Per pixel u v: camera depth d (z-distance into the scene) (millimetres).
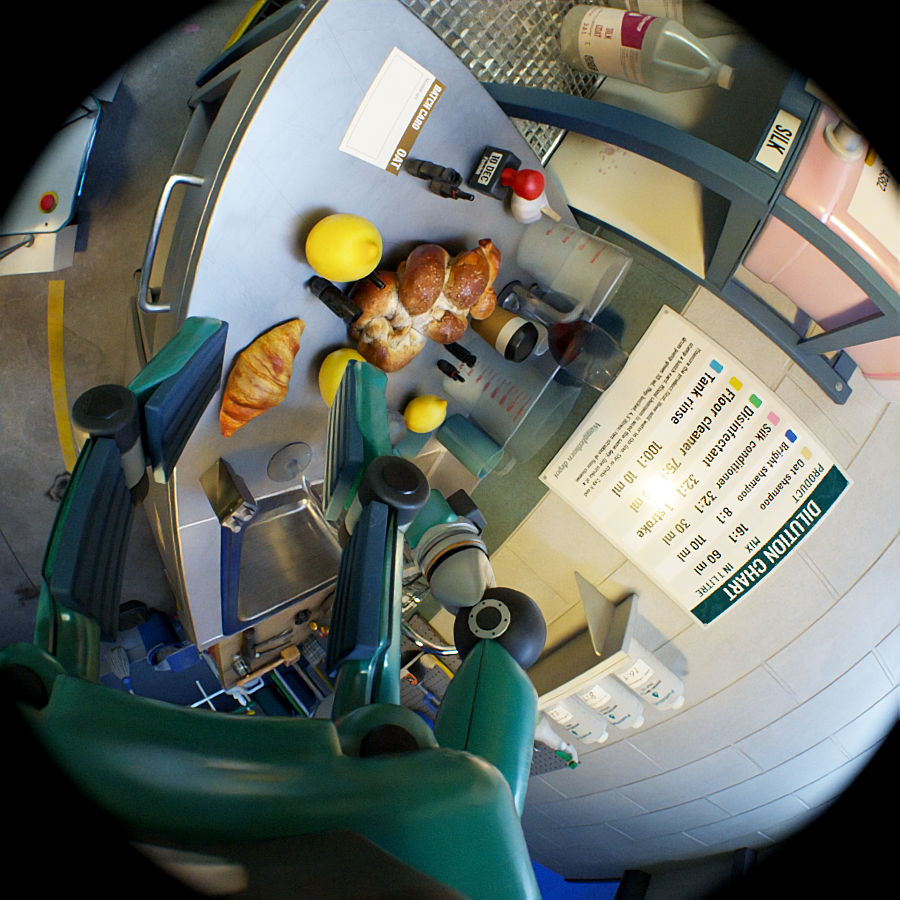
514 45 285
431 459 788
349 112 177
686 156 201
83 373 629
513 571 803
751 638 502
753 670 496
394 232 305
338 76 145
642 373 575
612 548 664
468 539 290
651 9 201
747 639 507
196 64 311
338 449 81
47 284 396
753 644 498
